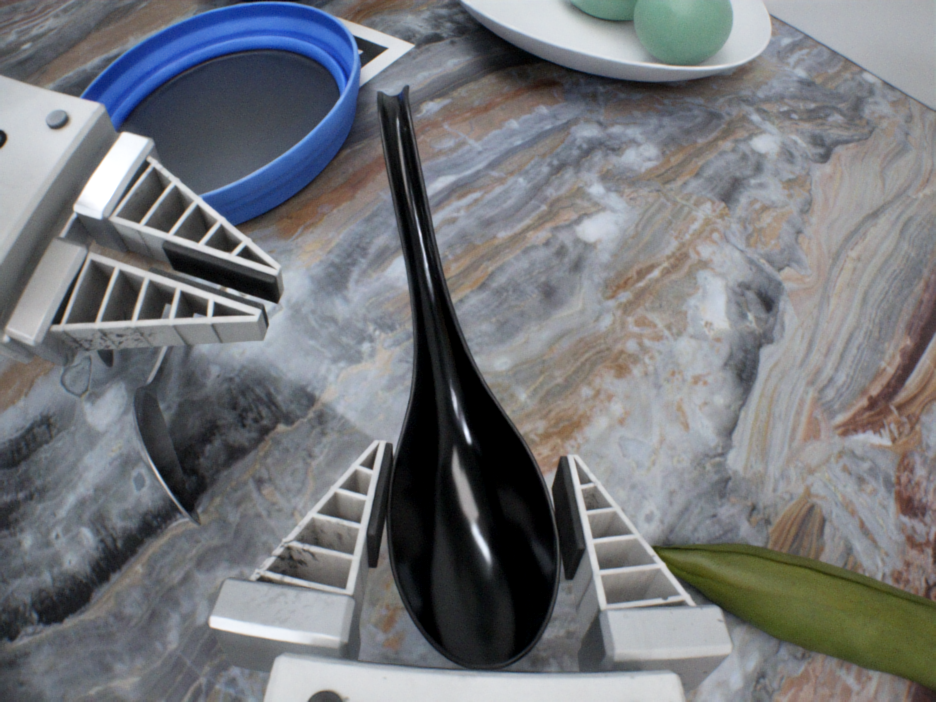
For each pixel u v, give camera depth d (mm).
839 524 186
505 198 244
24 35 316
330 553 101
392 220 238
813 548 182
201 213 122
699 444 199
